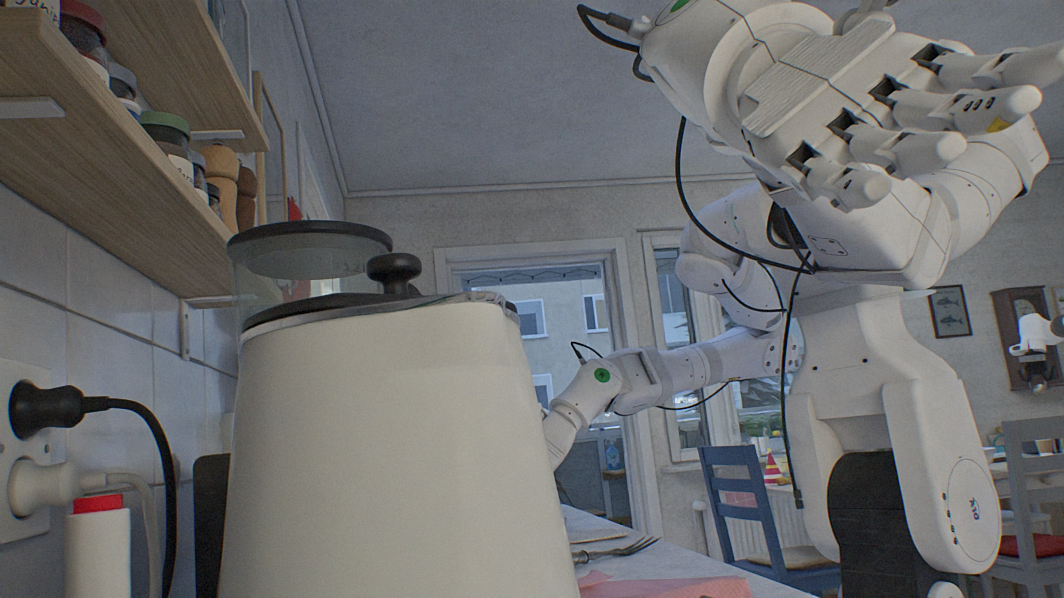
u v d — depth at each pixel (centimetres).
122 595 19.4
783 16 37.3
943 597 88.8
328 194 315.7
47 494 45.4
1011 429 250.7
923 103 26.4
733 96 38.0
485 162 376.4
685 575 75.8
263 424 26.1
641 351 126.3
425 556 23.8
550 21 254.5
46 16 37.1
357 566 23.6
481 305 25.7
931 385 90.7
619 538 106.1
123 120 46.7
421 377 25.5
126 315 74.9
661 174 421.5
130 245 70.0
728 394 413.3
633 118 341.3
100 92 43.3
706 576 74.2
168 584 48.7
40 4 41.5
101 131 46.7
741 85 37.4
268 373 26.5
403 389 25.3
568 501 585.9
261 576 24.5
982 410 429.6
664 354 127.7
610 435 598.3
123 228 65.1
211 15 85.7
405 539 23.9
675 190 428.0
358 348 25.6
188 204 60.9
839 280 69.2
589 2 245.6
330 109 302.2
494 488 25.4
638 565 83.9
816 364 100.4
